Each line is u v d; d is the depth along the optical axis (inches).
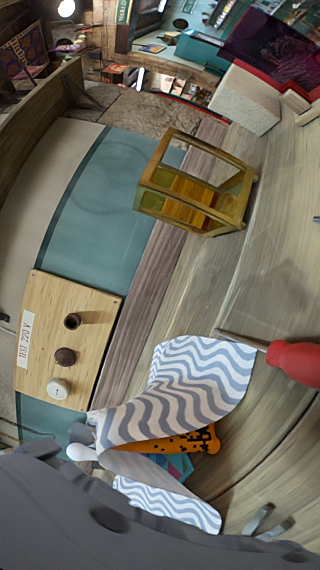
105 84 15.45
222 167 15.94
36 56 35.03
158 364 11.14
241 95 6.74
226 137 18.00
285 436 3.25
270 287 6.28
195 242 16.23
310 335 4.04
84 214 17.83
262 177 8.75
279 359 3.99
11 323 17.19
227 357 7.02
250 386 5.27
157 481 3.31
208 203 16.46
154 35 55.17
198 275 13.15
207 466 4.64
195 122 18.93
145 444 4.29
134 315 19.27
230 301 8.46
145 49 58.50
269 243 7.04
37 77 65.65
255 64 52.67
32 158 15.50
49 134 15.41
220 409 5.15
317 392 3.20
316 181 4.90
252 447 3.75
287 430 3.23
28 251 16.96
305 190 5.46
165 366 10.29
